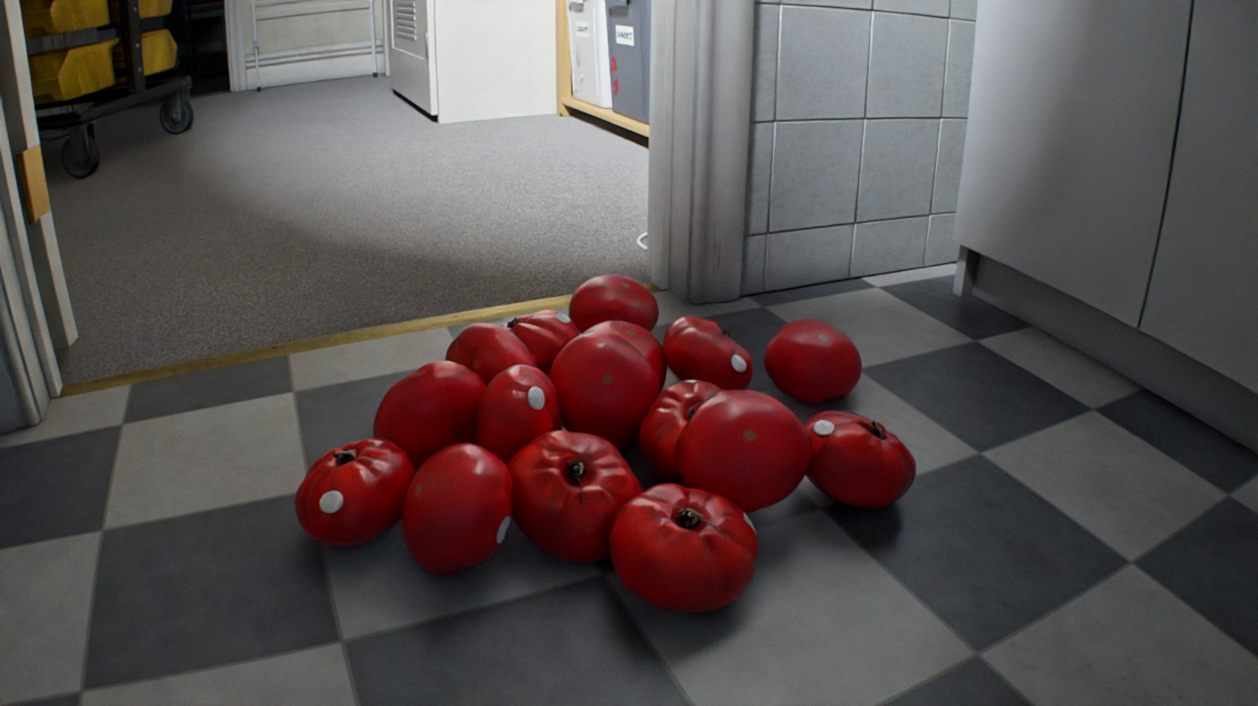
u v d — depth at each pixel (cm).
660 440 69.5
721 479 61.0
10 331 72.7
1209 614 53.5
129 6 198.2
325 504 58.6
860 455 64.2
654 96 107.3
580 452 62.7
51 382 82.2
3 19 73.6
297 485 70.6
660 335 100.7
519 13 229.9
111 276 120.7
